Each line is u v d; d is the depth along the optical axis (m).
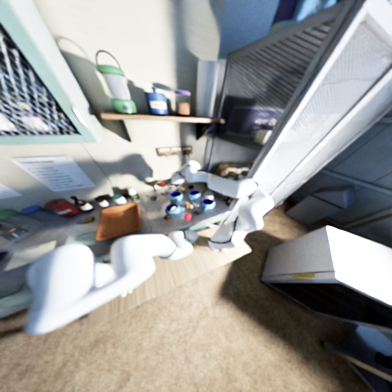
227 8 0.480
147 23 0.405
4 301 0.582
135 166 0.795
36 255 0.547
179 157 0.880
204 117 0.606
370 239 1.584
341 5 0.272
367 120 0.708
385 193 1.359
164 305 0.971
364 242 0.737
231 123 0.738
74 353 0.761
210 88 0.517
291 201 2.282
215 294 1.048
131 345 0.799
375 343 0.774
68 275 0.215
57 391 0.658
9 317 0.870
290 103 0.413
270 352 0.807
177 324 0.889
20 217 0.720
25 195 0.666
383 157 1.291
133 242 0.296
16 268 0.502
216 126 0.788
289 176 0.879
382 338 0.794
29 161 0.560
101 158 0.674
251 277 1.174
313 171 1.073
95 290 0.212
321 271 0.655
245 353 0.798
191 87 0.588
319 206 1.523
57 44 0.371
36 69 0.254
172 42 0.457
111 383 0.686
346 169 1.555
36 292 0.196
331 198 1.392
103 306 0.539
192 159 0.944
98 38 0.391
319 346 0.841
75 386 0.672
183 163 0.939
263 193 0.456
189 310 0.955
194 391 0.680
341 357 0.740
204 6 0.424
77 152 0.608
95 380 0.690
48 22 0.342
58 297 0.190
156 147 0.752
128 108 0.452
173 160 0.879
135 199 0.874
